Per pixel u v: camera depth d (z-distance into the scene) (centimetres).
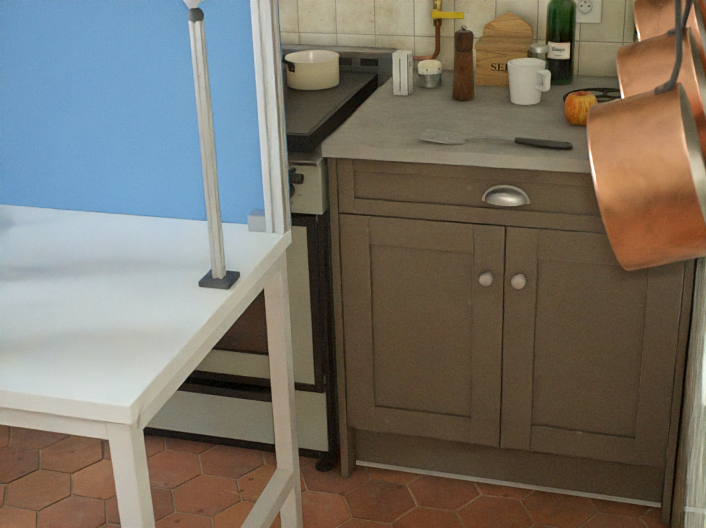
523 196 238.4
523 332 252.3
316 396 272.3
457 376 262.9
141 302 198.8
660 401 249.4
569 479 272.1
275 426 245.0
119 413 166.8
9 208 245.5
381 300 260.5
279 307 232.2
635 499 268.9
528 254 244.3
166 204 235.8
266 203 224.3
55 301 200.3
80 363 178.5
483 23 292.7
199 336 188.8
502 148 236.6
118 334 187.5
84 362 178.8
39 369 177.1
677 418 249.9
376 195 250.0
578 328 248.9
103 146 234.5
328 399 271.3
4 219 239.3
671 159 118.6
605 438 257.3
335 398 275.1
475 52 296.5
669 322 241.3
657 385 248.1
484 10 291.3
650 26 158.7
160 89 225.3
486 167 239.1
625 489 268.7
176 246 222.3
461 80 269.9
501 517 266.2
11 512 274.3
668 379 246.7
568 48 278.0
